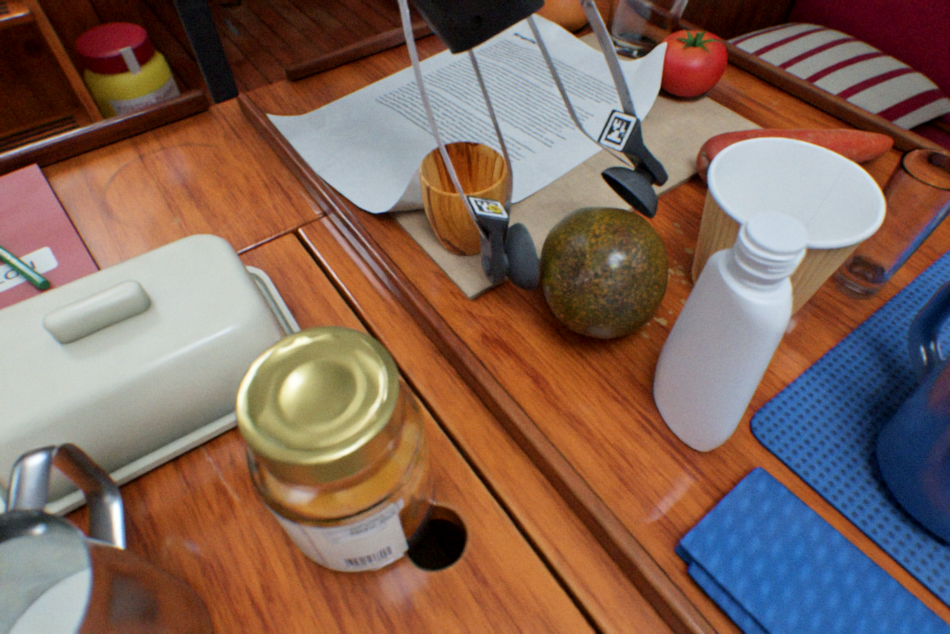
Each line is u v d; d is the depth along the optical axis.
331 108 0.519
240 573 0.277
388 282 0.376
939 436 0.254
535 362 0.350
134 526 0.292
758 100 0.523
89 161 0.476
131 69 1.456
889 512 0.289
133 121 0.485
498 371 0.346
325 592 0.272
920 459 0.266
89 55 1.418
